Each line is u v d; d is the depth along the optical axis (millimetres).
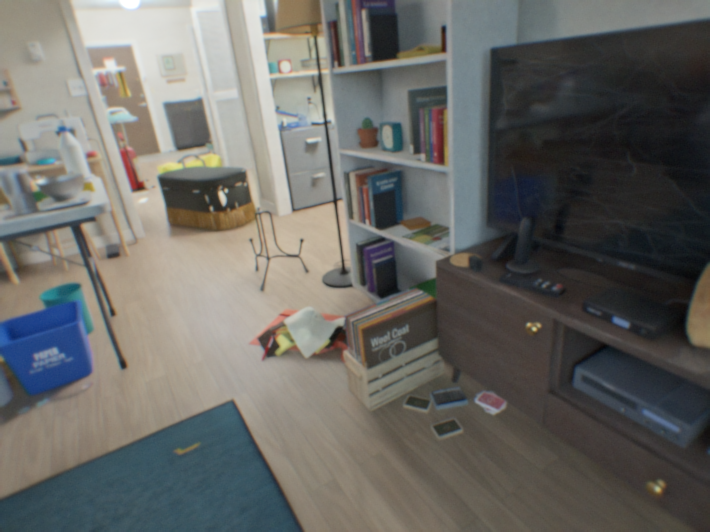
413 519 1165
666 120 959
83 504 1303
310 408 1597
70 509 1291
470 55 1334
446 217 1937
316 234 3370
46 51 3079
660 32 922
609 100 1048
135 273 2999
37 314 1949
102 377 1907
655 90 960
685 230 990
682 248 1006
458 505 1189
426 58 1409
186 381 1821
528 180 1312
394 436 1435
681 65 907
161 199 5044
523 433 1394
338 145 2035
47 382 1845
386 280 2167
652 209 1037
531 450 1331
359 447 1408
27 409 1741
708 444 981
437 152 1483
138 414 1661
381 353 1512
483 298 1309
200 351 2020
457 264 1401
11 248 3245
